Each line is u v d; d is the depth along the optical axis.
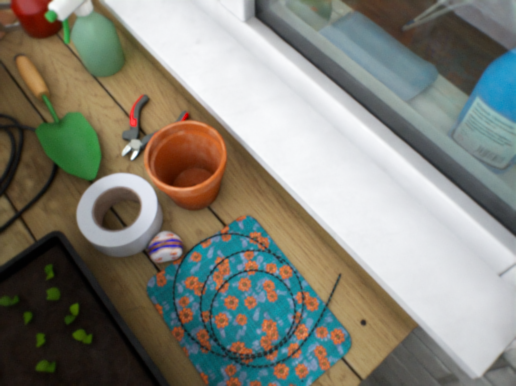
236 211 0.684
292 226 0.672
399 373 0.828
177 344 0.595
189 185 0.698
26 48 0.838
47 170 0.717
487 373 0.558
